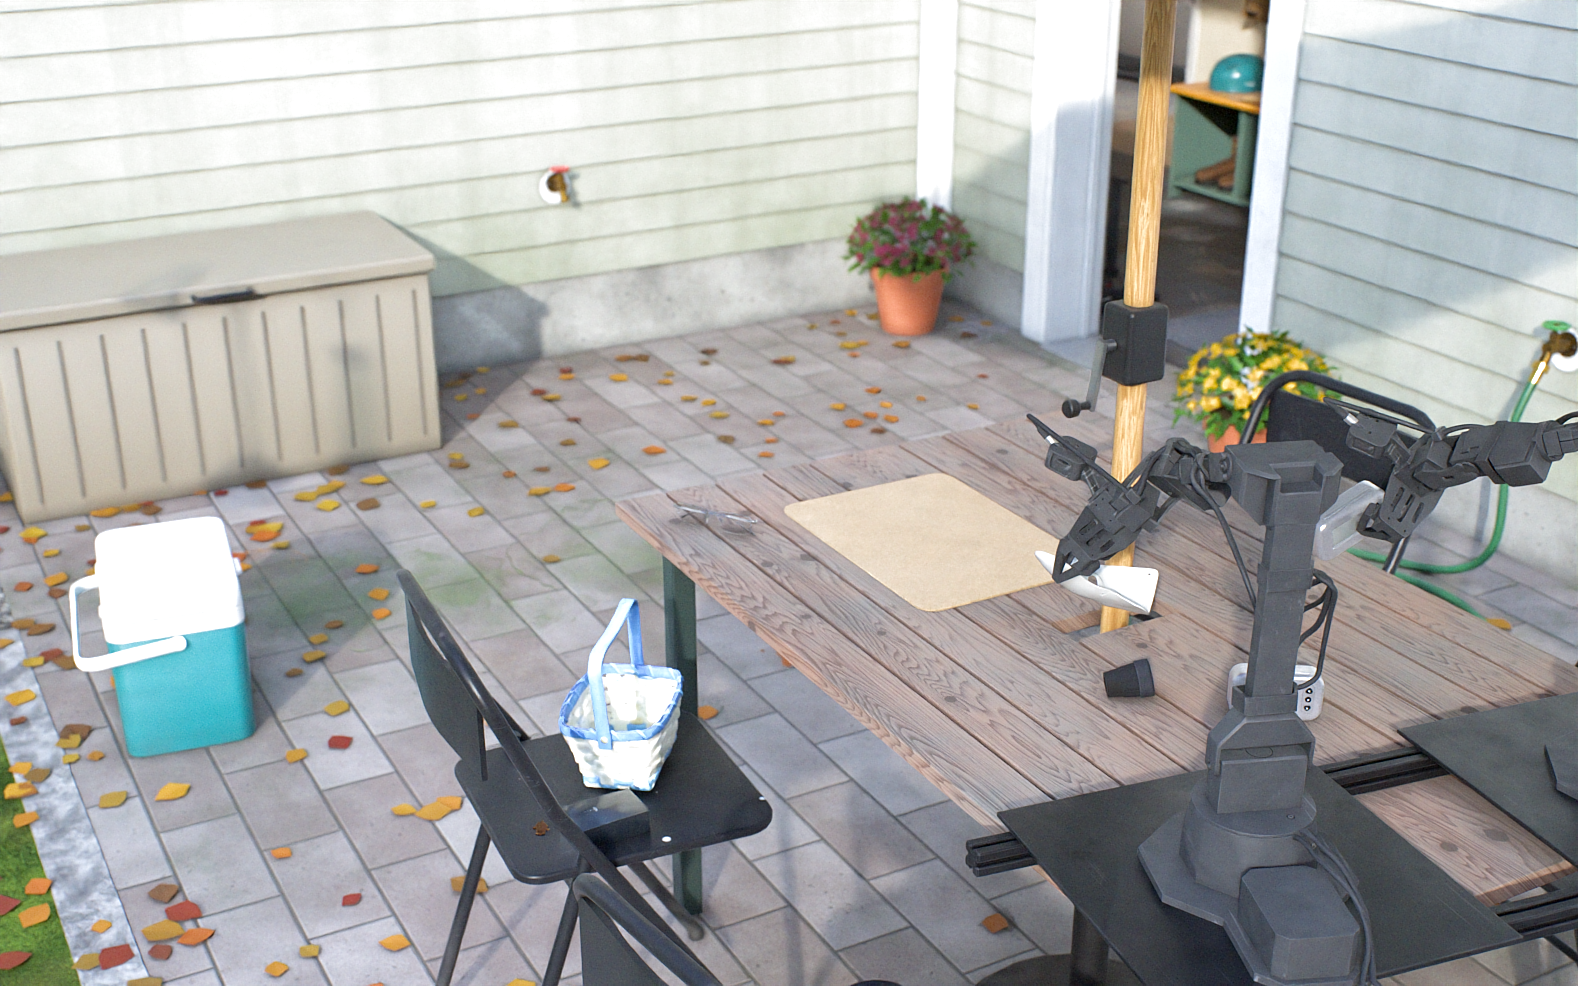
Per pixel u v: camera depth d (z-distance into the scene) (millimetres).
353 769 3598
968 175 6192
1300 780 1861
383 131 5384
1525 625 4144
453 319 5695
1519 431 2082
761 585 2631
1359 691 2341
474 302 5708
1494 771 2092
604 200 5797
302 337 4858
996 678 2376
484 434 5263
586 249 5824
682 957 1758
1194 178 7763
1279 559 1751
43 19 4853
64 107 4951
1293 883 1800
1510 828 2053
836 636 2485
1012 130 5933
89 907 3180
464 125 5493
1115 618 2517
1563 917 1867
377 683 3916
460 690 2367
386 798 3501
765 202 6069
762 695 3862
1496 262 4343
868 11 6007
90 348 4608
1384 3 4494
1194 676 2379
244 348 4794
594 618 4193
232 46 5103
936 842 3359
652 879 3007
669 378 5699
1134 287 2336
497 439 5227
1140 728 2258
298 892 3223
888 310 6054
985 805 2100
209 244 5040
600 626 4156
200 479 4859
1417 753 2148
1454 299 4475
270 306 4789
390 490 4887
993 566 2678
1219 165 7677
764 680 3922
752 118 5943
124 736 3717
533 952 3065
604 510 4760
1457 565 4336
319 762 3622
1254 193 4999
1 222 4972
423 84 5393
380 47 5296
